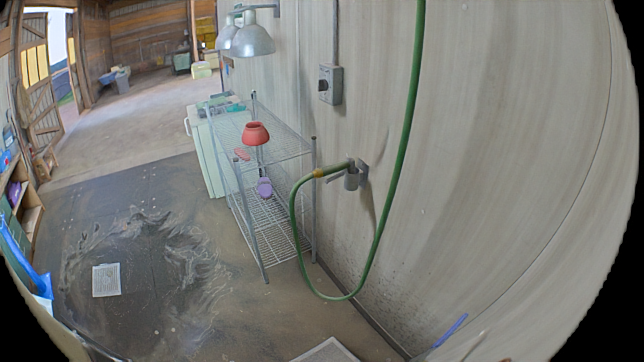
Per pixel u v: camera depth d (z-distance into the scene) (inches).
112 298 41.00
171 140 131.07
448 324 24.00
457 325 8.57
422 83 23.72
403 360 34.04
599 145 7.01
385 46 26.82
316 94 43.51
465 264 21.85
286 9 45.22
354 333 43.30
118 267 52.22
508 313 9.54
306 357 31.90
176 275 55.70
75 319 24.90
